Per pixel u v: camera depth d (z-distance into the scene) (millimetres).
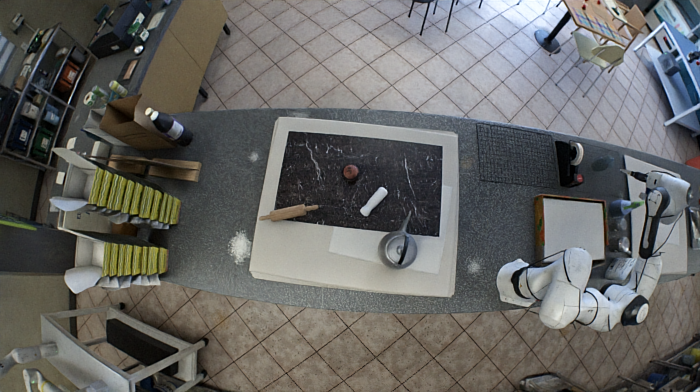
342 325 1718
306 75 2158
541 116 2012
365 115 1089
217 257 982
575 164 922
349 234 978
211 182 1051
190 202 1036
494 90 2077
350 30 2264
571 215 915
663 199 496
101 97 1154
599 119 1998
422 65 2146
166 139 1029
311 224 991
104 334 1699
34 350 687
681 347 1325
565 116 2009
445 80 2106
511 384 1538
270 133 1088
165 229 1014
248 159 1066
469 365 1605
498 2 2358
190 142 1091
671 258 842
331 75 2148
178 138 1013
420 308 916
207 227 1010
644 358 1406
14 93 1295
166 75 1502
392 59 2168
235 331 1721
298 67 2183
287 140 1068
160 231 1013
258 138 1086
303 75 2160
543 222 903
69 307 1659
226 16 2108
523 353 1591
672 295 1515
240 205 1025
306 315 1740
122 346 1390
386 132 1061
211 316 1748
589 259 559
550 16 2327
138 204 781
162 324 1734
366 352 1668
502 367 1580
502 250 947
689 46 1415
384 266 948
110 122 873
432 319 1701
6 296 944
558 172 1006
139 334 1460
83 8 2137
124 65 1263
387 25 2267
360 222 985
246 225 1006
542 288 681
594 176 994
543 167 1014
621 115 2006
